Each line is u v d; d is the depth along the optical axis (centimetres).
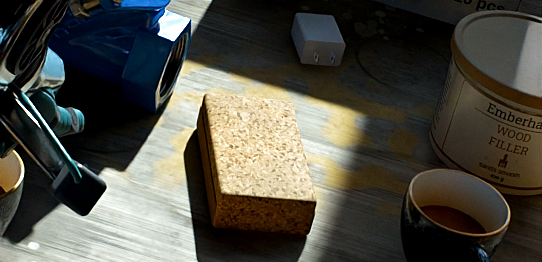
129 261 77.7
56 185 56.0
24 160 83.2
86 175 55.8
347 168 90.1
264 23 103.5
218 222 81.3
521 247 87.0
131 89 88.4
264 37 101.8
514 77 88.0
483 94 88.3
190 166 86.4
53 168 57.1
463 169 91.7
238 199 80.4
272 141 85.6
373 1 110.4
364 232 84.7
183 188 84.4
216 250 80.2
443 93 92.7
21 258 75.9
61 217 79.5
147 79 87.2
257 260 80.2
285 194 81.3
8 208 72.4
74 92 90.4
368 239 84.2
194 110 91.8
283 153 84.8
